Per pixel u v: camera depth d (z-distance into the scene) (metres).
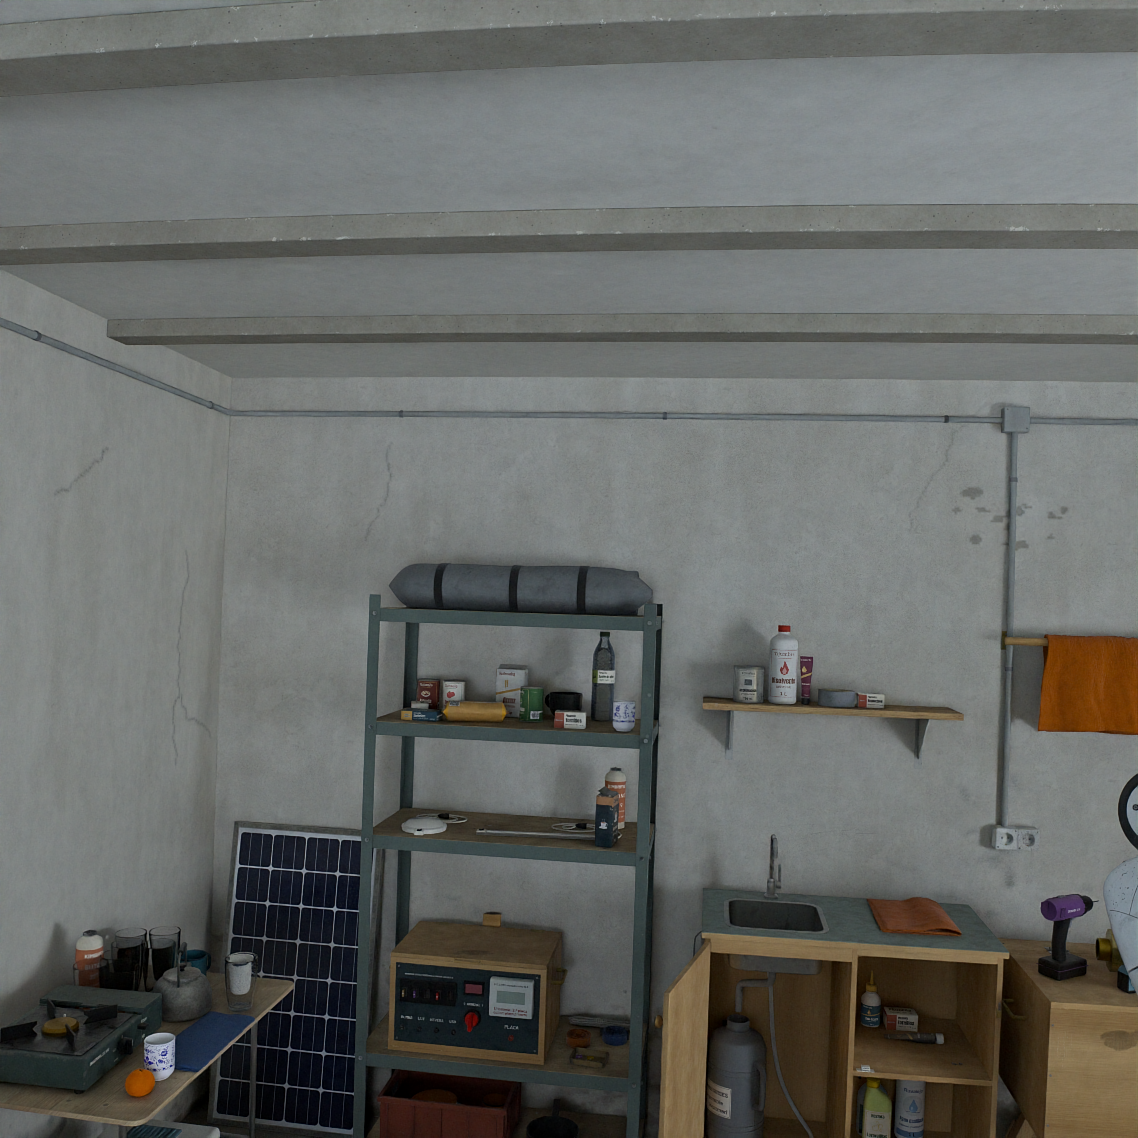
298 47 1.264
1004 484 3.169
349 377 3.471
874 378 3.219
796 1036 3.122
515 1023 2.954
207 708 3.435
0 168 1.772
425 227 1.940
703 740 3.278
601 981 3.304
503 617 2.952
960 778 3.166
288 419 3.497
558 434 3.367
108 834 2.869
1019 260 2.085
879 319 2.502
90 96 1.502
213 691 3.474
